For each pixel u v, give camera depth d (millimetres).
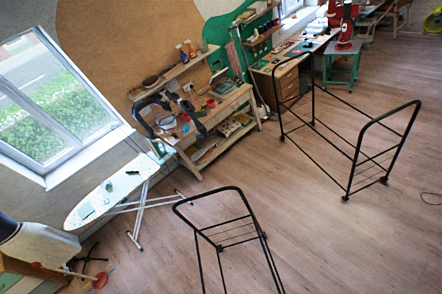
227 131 3297
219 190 1573
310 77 4160
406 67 3682
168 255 2670
